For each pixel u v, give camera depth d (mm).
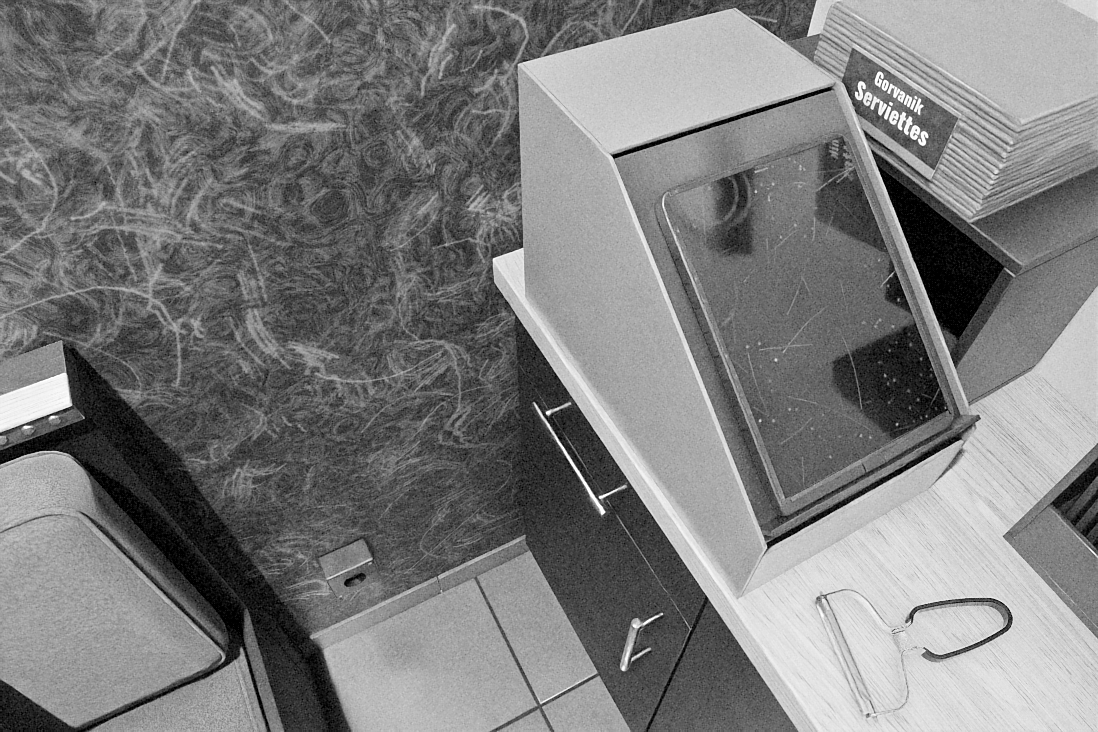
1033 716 571
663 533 788
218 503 1009
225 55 608
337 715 1388
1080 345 738
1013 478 707
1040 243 563
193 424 884
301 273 805
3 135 565
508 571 1572
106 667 844
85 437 716
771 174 581
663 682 994
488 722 1384
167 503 867
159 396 828
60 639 765
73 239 653
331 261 814
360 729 1373
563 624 1502
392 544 1315
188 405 859
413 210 819
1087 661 597
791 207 583
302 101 669
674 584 815
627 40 658
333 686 1421
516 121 800
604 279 636
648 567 873
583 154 583
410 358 990
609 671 1263
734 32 669
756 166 577
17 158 582
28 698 813
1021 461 719
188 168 661
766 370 563
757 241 571
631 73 623
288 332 855
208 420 891
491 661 1455
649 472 707
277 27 612
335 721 1381
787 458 561
